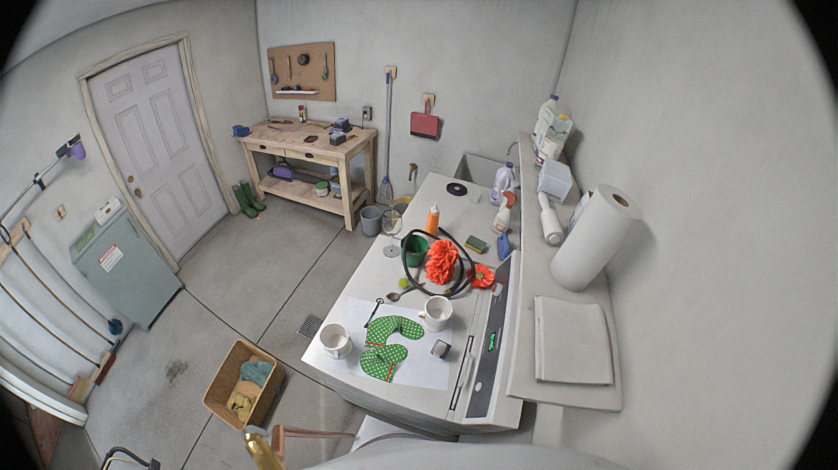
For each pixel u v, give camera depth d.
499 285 0.920
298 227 2.473
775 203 0.091
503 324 0.765
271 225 2.456
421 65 1.729
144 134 1.212
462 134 2.028
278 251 2.214
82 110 0.535
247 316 1.690
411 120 2.007
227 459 0.891
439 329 0.873
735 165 0.167
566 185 0.705
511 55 1.458
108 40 0.480
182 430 0.906
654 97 0.396
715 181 0.216
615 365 0.363
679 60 0.272
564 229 0.660
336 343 0.783
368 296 0.959
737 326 0.131
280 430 0.282
